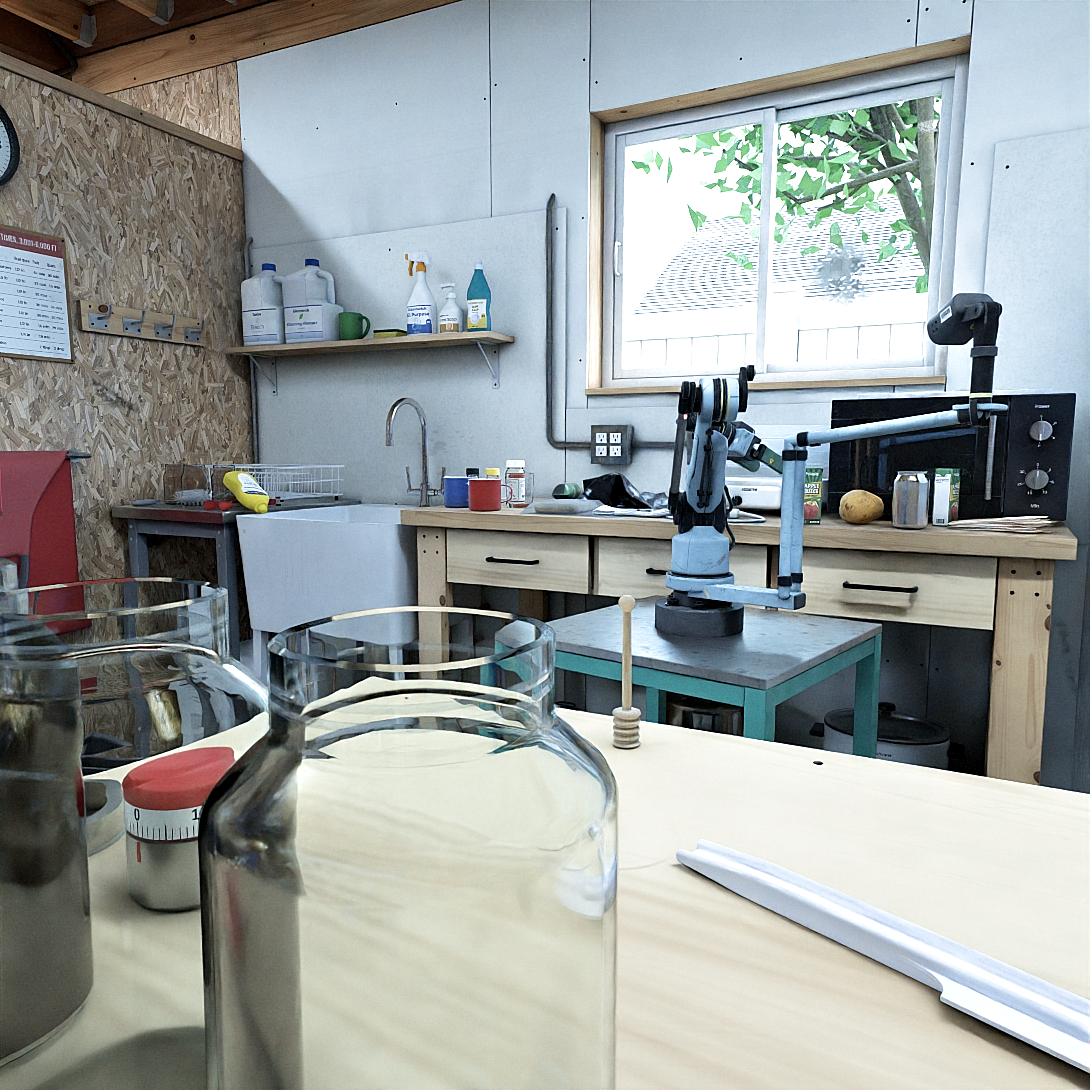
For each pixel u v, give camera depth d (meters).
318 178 3.024
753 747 0.621
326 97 2.970
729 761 0.593
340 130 2.959
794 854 0.460
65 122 2.592
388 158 2.883
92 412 2.707
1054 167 2.032
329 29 2.934
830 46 2.232
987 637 2.211
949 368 2.184
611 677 1.383
